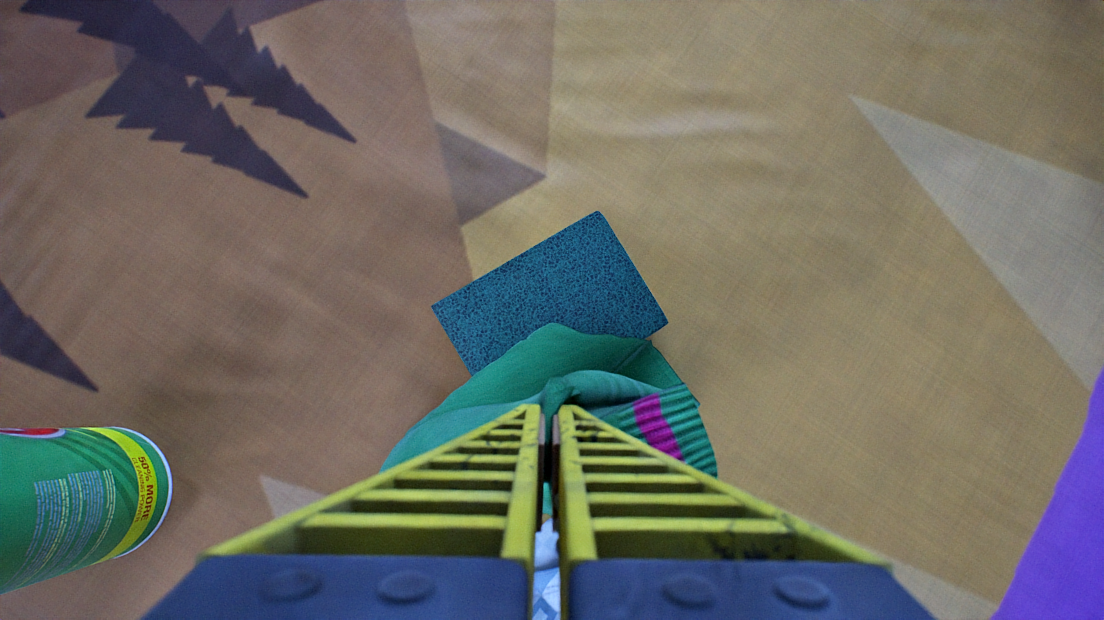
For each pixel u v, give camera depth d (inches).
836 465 14.26
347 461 13.69
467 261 14.42
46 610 12.97
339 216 14.40
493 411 6.26
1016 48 15.91
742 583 2.29
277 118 14.63
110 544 11.83
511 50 15.16
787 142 15.23
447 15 15.19
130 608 13.06
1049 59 15.92
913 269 14.98
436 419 7.35
